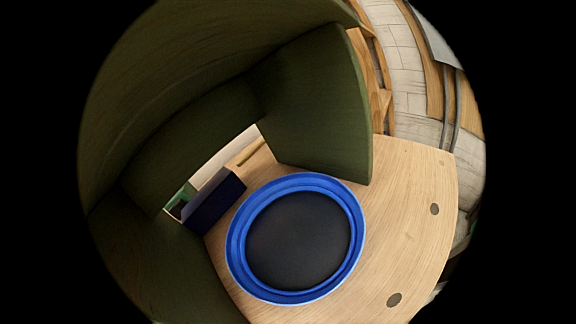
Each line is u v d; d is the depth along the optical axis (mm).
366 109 93
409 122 498
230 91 157
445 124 229
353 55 67
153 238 80
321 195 182
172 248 101
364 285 65
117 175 56
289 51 96
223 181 238
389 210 113
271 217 188
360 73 78
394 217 102
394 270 58
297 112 156
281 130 208
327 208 160
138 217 77
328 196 173
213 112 149
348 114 110
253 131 508
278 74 128
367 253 92
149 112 53
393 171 146
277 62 115
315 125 152
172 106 85
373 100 282
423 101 332
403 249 68
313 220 154
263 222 187
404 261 57
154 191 109
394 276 52
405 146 159
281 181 211
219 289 99
